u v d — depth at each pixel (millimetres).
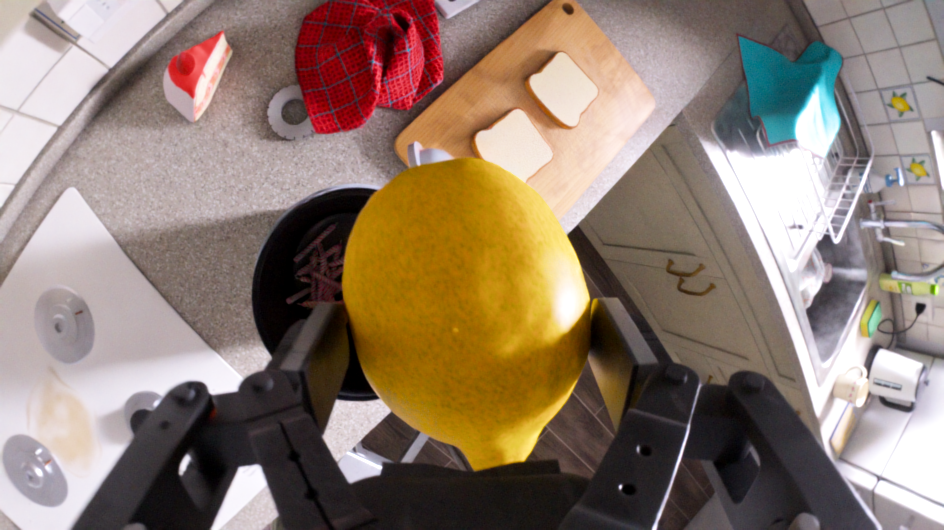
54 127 393
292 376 98
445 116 569
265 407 84
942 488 695
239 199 525
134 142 473
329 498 58
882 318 1059
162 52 468
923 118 651
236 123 512
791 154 808
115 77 426
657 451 64
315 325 117
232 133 512
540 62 598
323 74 527
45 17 253
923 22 511
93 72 386
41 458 448
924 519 695
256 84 513
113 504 55
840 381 957
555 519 60
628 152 673
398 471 72
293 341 117
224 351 537
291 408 84
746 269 921
